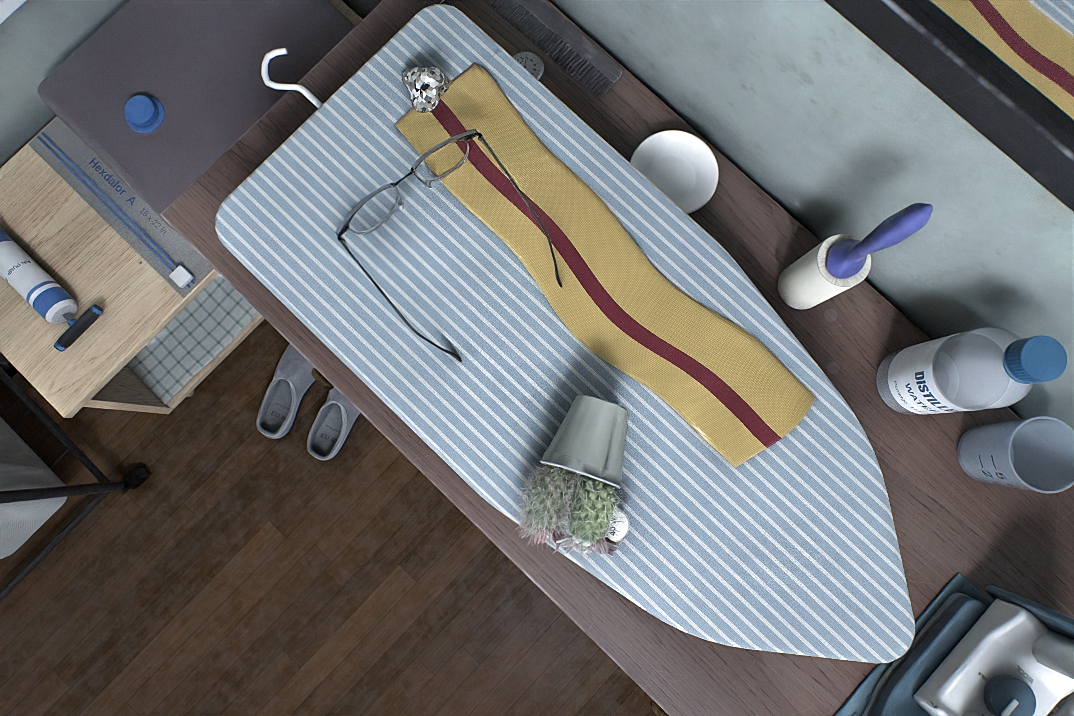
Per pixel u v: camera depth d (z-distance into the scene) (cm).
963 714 60.9
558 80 74.2
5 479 133.7
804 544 58.3
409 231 61.6
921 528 68.7
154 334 122.4
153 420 165.3
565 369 60.1
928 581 68.1
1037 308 57.3
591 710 157.4
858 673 67.2
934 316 69.3
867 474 58.9
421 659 158.8
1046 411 67.7
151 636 159.7
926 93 48.7
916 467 69.3
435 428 59.6
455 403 59.8
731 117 68.8
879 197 61.4
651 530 58.5
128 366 155.1
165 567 161.5
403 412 59.8
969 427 69.8
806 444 59.3
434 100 60.5
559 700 157.6
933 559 68.3
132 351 120.9
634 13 67.3
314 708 157.7
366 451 164.2
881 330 70.9
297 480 163.6
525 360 60.2
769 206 72.5
